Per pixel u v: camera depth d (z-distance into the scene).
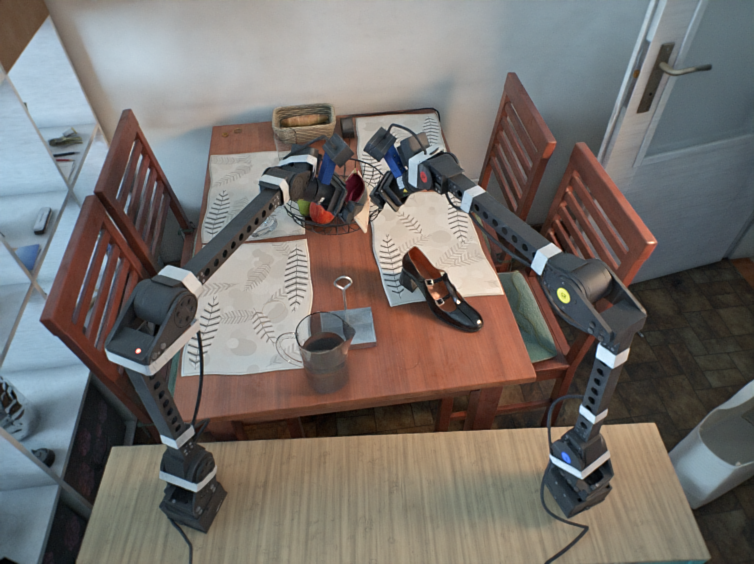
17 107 1.388
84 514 1.527
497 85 1.969
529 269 1.770
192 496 1.105
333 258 1.444
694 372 2.034
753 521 1.671
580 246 1.469
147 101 1.842
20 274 1.321
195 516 1.075
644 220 2.016
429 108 1.925
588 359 2.082
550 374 1.583
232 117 1.926
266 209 1.061
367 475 1.202
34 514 1.320
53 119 1.808
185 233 1.947
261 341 1.261
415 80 1.913
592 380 0.935
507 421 1.913
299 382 1.187
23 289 1.327
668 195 1.949
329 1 1.679
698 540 1.099
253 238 1.497
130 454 1.246
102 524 1.142
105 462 1.642
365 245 1.475
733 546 1.624
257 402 1.155
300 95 1.898
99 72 1.748
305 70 1.833
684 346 2.114
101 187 1.355
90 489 1.569
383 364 1.215
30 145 1.470
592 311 0.825
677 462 1.655
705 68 1.477
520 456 1.225
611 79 2.013
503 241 2.532
